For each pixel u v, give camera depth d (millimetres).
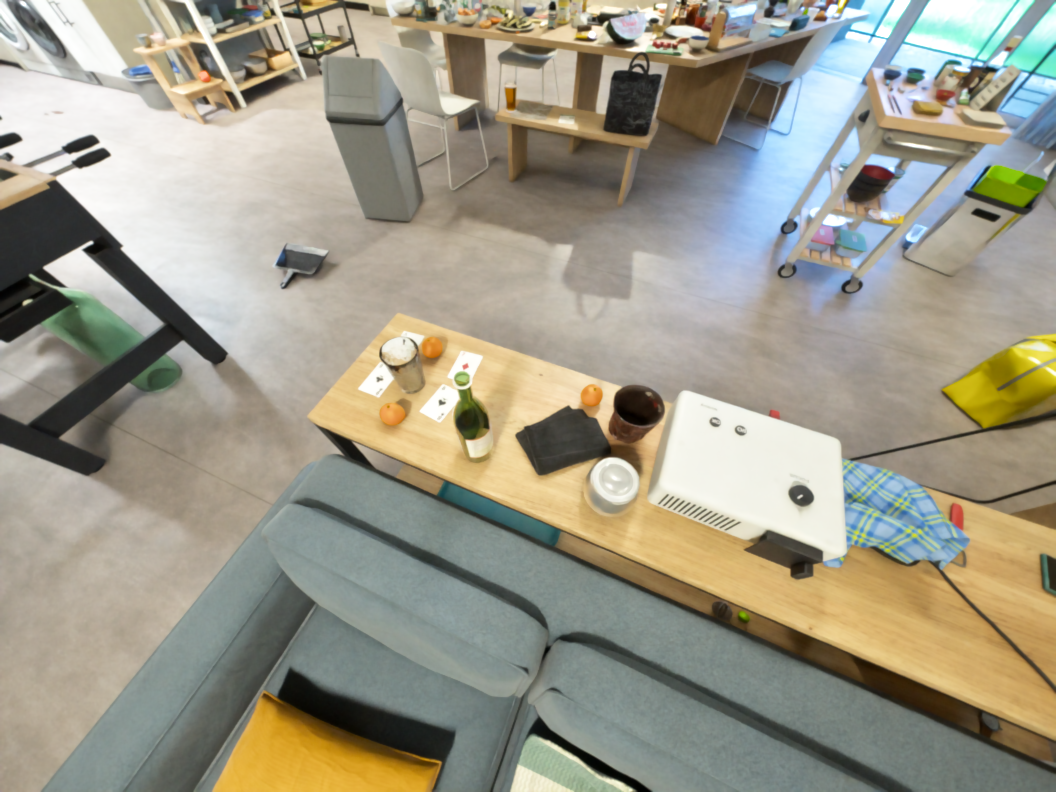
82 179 2917
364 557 654
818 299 2226
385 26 5419
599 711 538
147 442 1654
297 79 4183
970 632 602
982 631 603
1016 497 1555
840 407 1797
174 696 704
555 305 2174
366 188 2451
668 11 2656
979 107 1585
